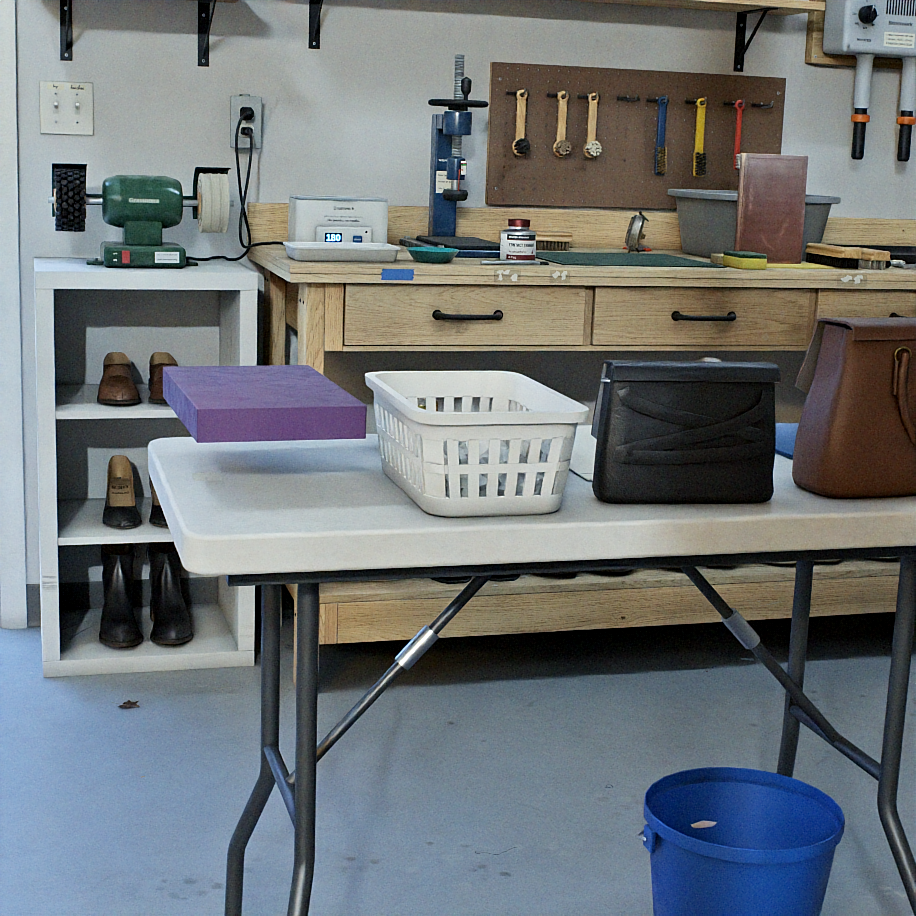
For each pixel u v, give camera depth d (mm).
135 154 3427
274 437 1695
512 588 3266
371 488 1803
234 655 3346
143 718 3038
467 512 1674
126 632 3324
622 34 3681
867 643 3672
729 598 3416
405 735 3003
